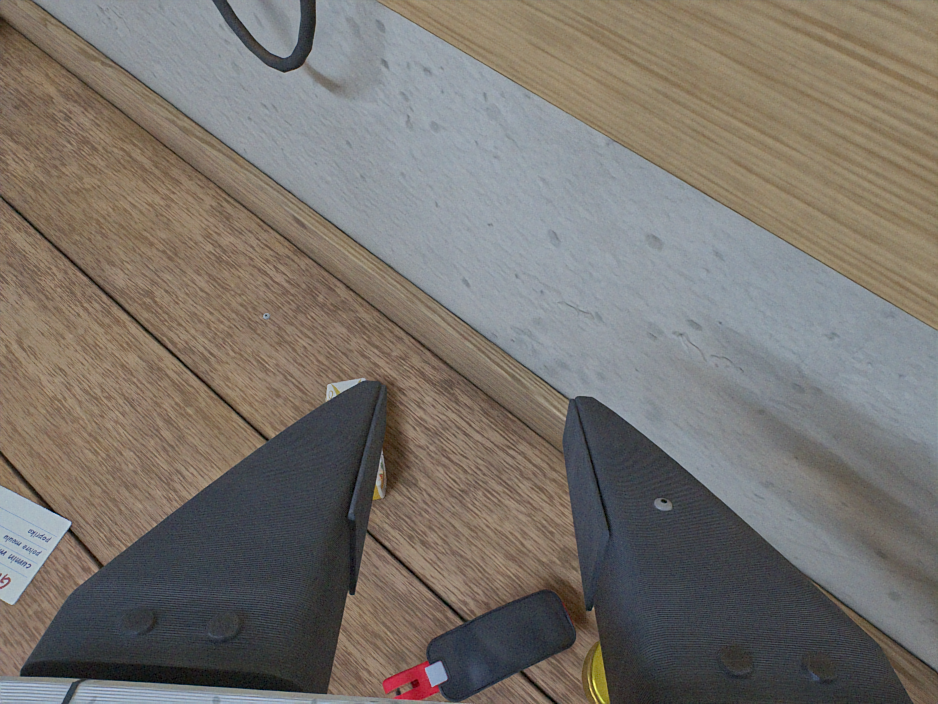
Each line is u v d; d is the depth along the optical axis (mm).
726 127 291
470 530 613
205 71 654
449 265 589
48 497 628
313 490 121
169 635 92
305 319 713
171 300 724
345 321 712
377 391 156
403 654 567
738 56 266
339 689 555
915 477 384
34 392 676
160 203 784
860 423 384
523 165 428
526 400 624
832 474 432
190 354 695
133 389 677
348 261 685
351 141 555
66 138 829
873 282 295
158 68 730
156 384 680
